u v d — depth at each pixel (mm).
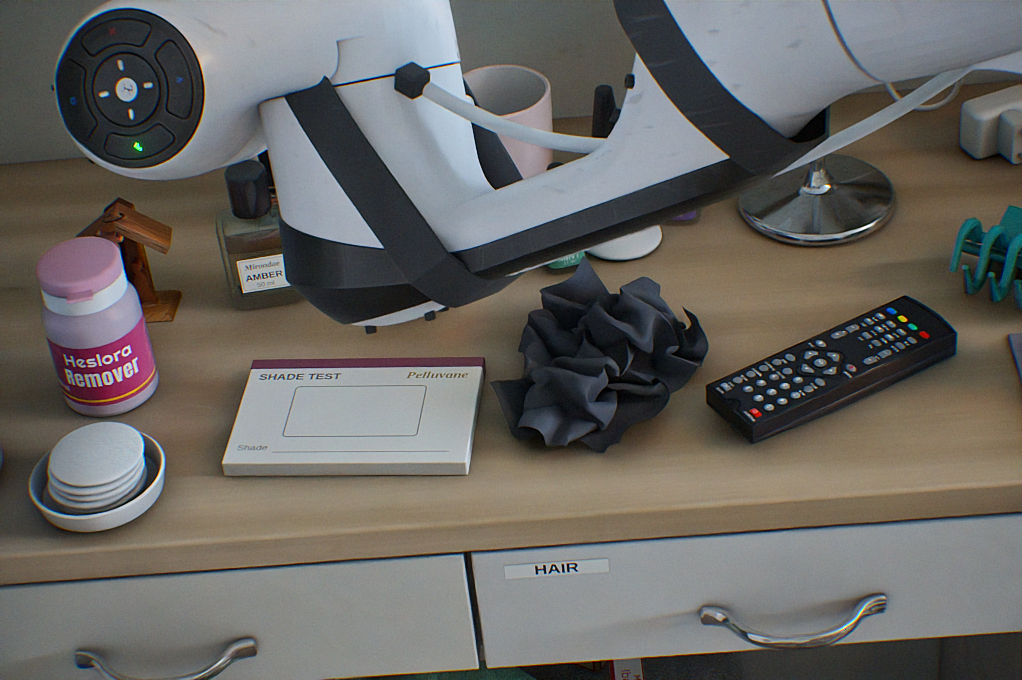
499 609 1190
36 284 1380
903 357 1194
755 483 1146
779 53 735
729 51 743
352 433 1198
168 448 1220
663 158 783
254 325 1317
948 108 1457
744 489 1142
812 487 1138
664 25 755
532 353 1233
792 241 1331
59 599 1181
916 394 1197
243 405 1230
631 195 799
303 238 879
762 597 1186
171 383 1274
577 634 1204
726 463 1162
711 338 1260
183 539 1152
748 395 1178
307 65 847
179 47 825
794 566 1170
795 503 1135
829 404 1180
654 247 1341
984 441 1157
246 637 1203
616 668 1356
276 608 1188
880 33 713
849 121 1455
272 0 847
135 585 1175
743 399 1176
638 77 778
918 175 1389
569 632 1203
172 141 833
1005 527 1152
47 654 1210
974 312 1257
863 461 1152
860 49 723
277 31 843
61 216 1448
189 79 826
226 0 847
